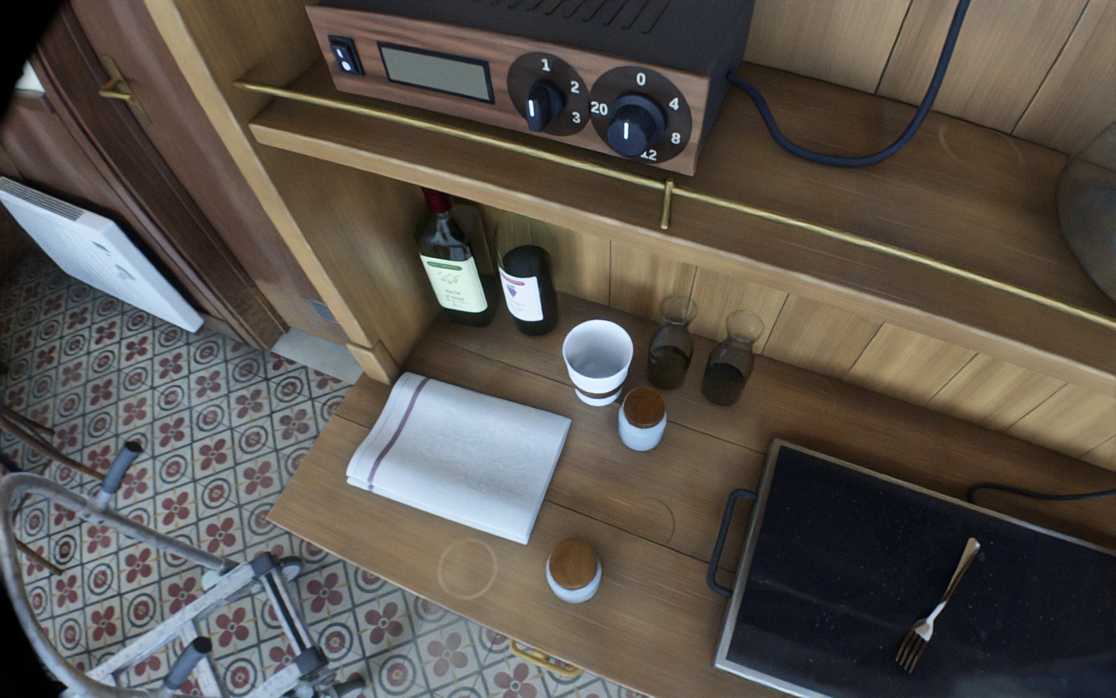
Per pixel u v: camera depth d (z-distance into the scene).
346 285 0.631
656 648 0.619
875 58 0.436
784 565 0.621
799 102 0.449
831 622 0.588
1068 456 0.739
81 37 0.997
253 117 0.441
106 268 1.607
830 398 0.788
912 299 0.343
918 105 0.453
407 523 0.690
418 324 0.810
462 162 0.405
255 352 1.929
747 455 0.742
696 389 0.794
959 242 0.370
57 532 1.557
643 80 0.339
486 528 0.681
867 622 0.587
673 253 0.378
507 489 0.700
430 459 0.723
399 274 0.725
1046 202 0.394
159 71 1.028
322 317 1.764
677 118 0.353
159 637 1.183
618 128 0.345
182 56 0.379
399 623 1.477
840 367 0.778
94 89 1.090
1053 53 0.374
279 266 1.580
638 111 0.344
